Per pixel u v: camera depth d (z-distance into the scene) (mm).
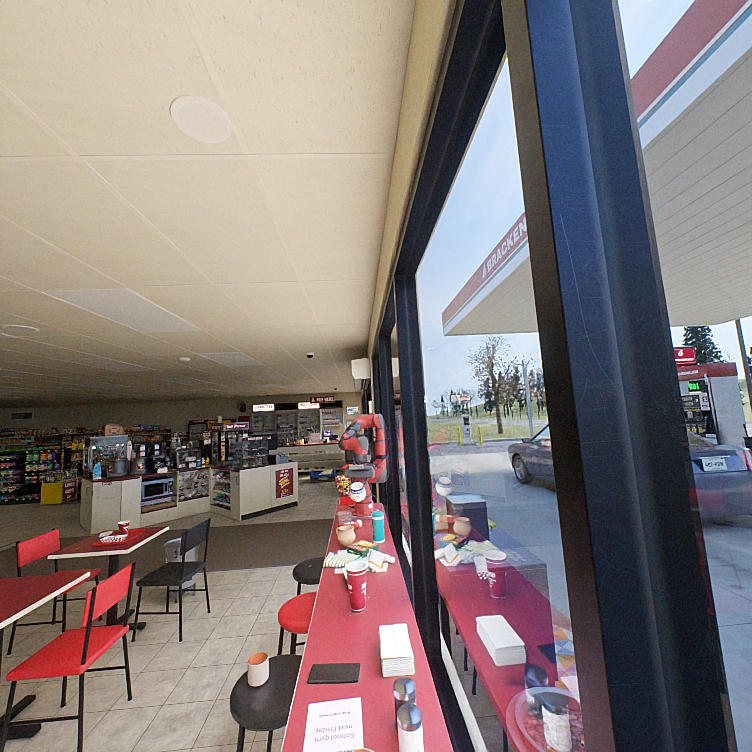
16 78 976
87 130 1157
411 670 1033
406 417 1581
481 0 568
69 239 1803
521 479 7838
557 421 360
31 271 2134
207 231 1798
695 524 323
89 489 6001
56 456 9123
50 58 929
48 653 1977
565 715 1184
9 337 3516
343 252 2106
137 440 12678
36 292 2453
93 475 6034
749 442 6046
